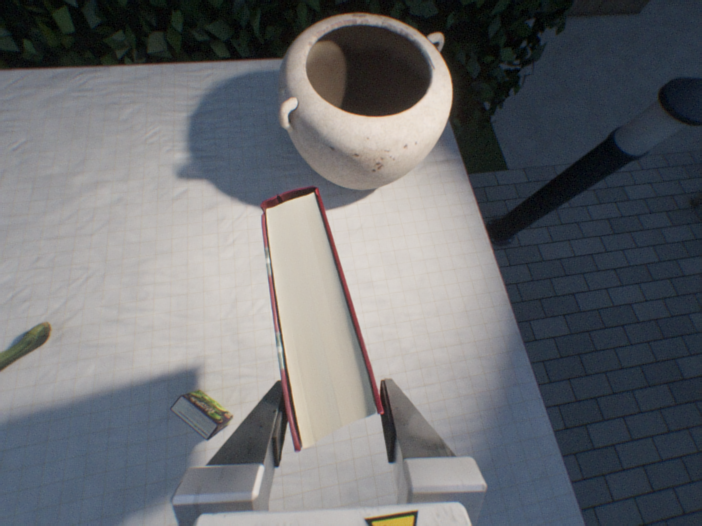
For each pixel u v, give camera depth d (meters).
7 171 0.646
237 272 0.614
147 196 0.653
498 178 1.678
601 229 1.622
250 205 0.665
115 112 0.716
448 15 0.998
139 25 0.883
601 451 1.265
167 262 0.610
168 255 0.614
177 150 0.696
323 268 0.160
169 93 0.747
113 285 0.587
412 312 0.616
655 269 1.568
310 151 0.509
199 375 0.547
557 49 2.065
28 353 0.532
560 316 1.443
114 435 0.508
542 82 1.951
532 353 1.375
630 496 1.220
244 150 0.711
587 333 1.427
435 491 0.097
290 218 0.174
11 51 0.898
